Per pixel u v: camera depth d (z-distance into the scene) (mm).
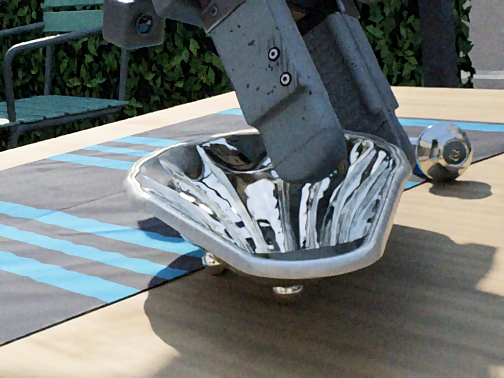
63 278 401
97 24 3091
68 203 517
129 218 474
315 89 392
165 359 314
